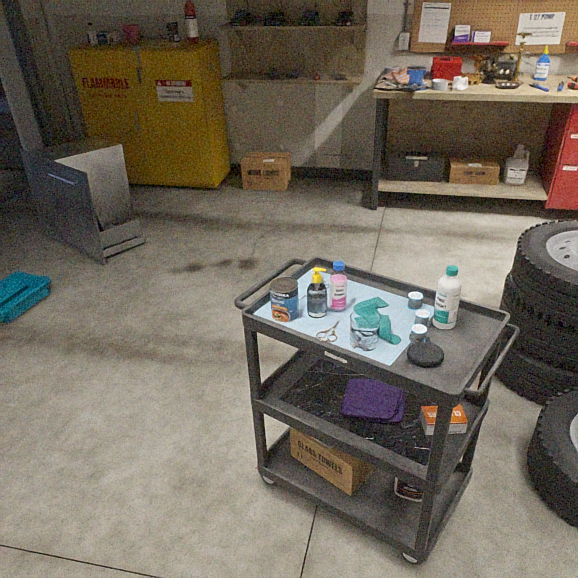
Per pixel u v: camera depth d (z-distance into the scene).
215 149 4.704
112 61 4.325
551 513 2.086
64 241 4.026
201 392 2.692
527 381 2.532
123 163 4.157
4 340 3.089
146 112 4.505
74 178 3.543
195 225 4.245
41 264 3.802
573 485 1.950
